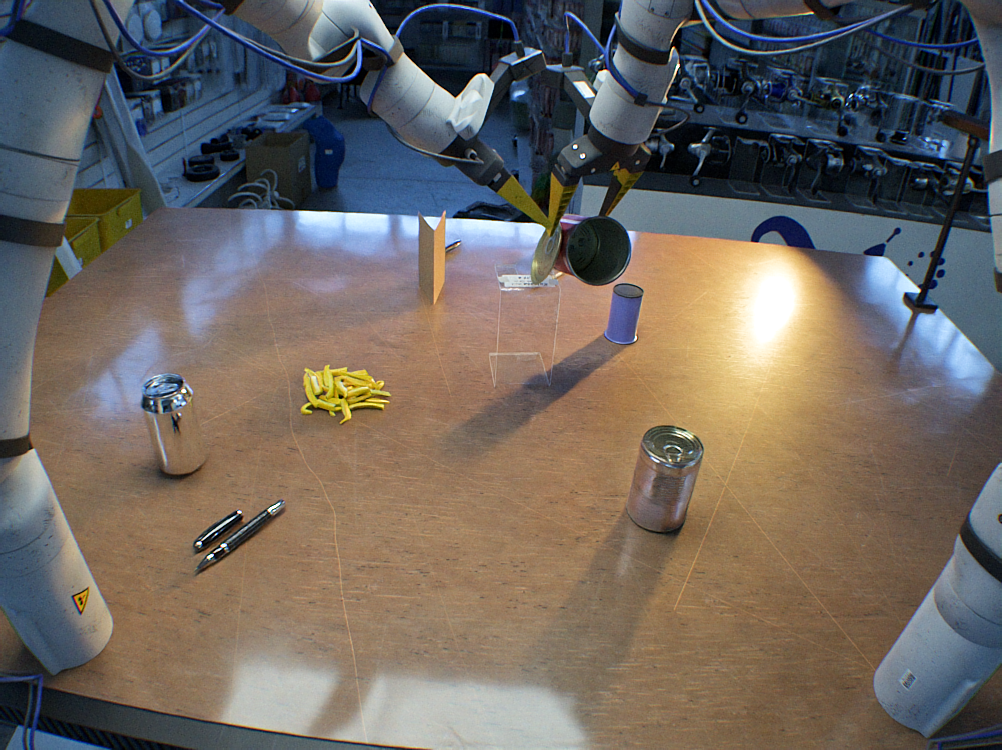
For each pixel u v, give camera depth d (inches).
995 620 19.44
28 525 20.06
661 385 42.84
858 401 42.52
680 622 27.70
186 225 61.55
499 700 24.34
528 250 59.72
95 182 124.02
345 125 236.58
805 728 23.46
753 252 62.95
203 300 49.14
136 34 111.66
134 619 25.83
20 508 20.01
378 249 58.28
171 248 56.97
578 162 30.90
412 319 48.20
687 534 32.07
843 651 26.44
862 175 86.91
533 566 30.01
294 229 61.40
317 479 33.90
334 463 35.00
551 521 32.43
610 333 47.06
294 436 36.62
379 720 23.31
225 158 155.16
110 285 50.65
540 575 29.59
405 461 35.49
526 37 251.39
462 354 44.64
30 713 21.84
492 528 31.84
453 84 314.56
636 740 23.13
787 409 41.33
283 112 197.19
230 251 56.77
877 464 37.10
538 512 32.89
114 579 27.41
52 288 94.47
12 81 14.70
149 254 55.79
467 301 50.95
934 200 90.53
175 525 30.47
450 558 30.14
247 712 23.03
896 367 46.53
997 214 17.83
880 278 60.26
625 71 27.40
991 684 24.64
